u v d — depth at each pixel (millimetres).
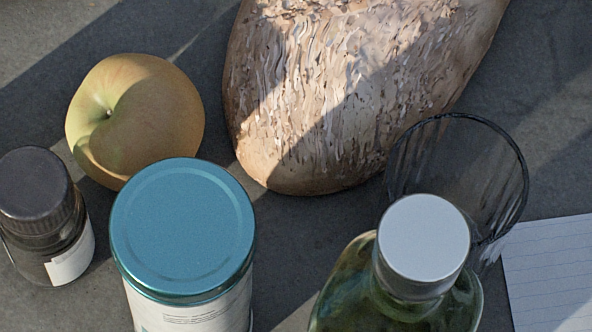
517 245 794
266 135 773
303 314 779
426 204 515
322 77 769
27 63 824
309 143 769
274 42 779
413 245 510
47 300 779
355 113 769
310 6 778
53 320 775
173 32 832
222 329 698
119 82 747
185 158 645
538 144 815
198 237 634
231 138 800
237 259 631
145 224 636
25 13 834
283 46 776
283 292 783
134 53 763
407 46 775
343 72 769
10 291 780
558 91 826
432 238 511
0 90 818
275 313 779
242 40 792
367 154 778
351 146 772
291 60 773
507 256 791
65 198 692
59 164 696
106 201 798
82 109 760
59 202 690
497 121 819
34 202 690
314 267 788
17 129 810
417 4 782
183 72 766
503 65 830
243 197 640
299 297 783
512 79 827
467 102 822
